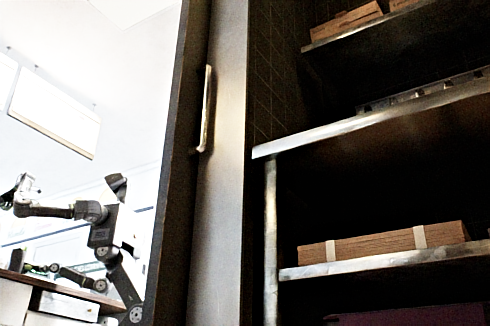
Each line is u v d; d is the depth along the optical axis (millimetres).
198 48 1529
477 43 1687
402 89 1787
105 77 3768
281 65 1668
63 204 2319
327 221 1676
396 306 1155
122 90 3913
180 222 1224
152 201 4794
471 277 1006
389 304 1257
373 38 1680
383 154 1205
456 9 1552
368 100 1851
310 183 1364
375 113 1094
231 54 1468
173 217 1205
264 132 1407
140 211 4812
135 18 3192
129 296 2197
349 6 2133
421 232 1017
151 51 3484
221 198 1230
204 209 1246
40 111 3573
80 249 5104
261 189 1299
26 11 3171
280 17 1787
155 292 1084
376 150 1188
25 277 2509
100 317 3272
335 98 1892
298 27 1945
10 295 2427
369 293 1156
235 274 1101
